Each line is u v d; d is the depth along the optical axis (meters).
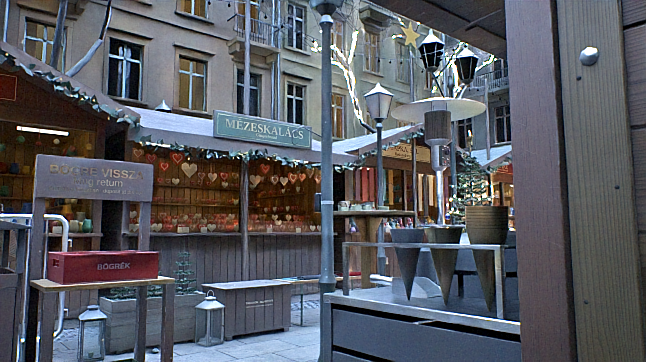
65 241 3.739
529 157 0.699
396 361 1.003
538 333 0.672
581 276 0.641
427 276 3.898
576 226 0.650
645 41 0.611
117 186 2.429
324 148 2.993
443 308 0.951
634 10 0.624
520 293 0.696
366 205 3.681
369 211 3.158
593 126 0.642
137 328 2.455
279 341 4.205
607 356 0.611
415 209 8.525
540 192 0.683
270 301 4.529
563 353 0.644
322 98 3.039
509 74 0.732
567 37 0.677
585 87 0.653
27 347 2.139
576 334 0.642
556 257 0.659
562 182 0.665
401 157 9.014
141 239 2.501
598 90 0.640
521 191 0.705
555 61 0.684
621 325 0.601
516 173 0.713
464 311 0.914
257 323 4.418
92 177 2.356
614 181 0.618
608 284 0.615
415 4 2.196
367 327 1.074
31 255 2.179
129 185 2.467
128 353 3.799
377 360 1.274
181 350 3.890
